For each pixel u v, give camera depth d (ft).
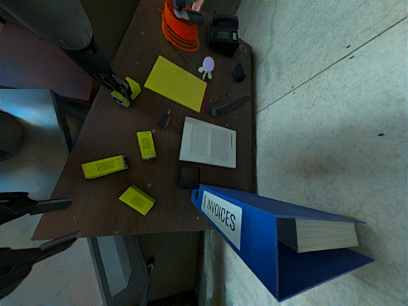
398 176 0.697
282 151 1.449
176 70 1.501
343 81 1.023
